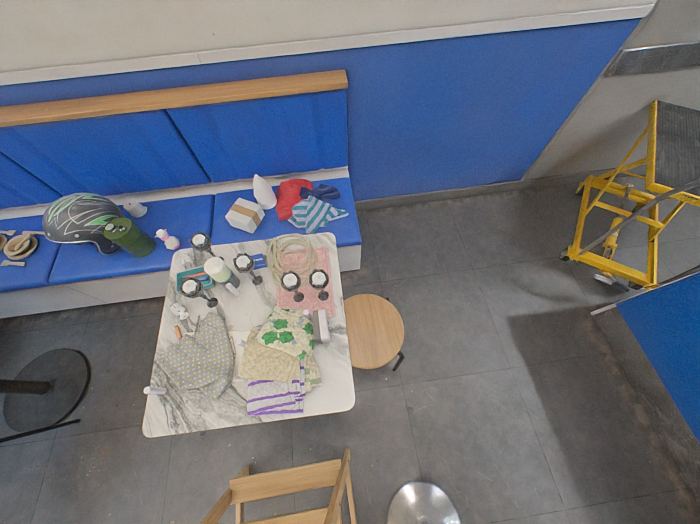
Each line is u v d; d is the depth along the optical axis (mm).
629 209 1942
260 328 868
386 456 1339
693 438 1210
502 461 1318
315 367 814
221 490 1296
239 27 977
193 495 1291
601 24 1131
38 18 886
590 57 1246
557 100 1421
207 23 956
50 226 1126
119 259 1326
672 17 1145
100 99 1095
